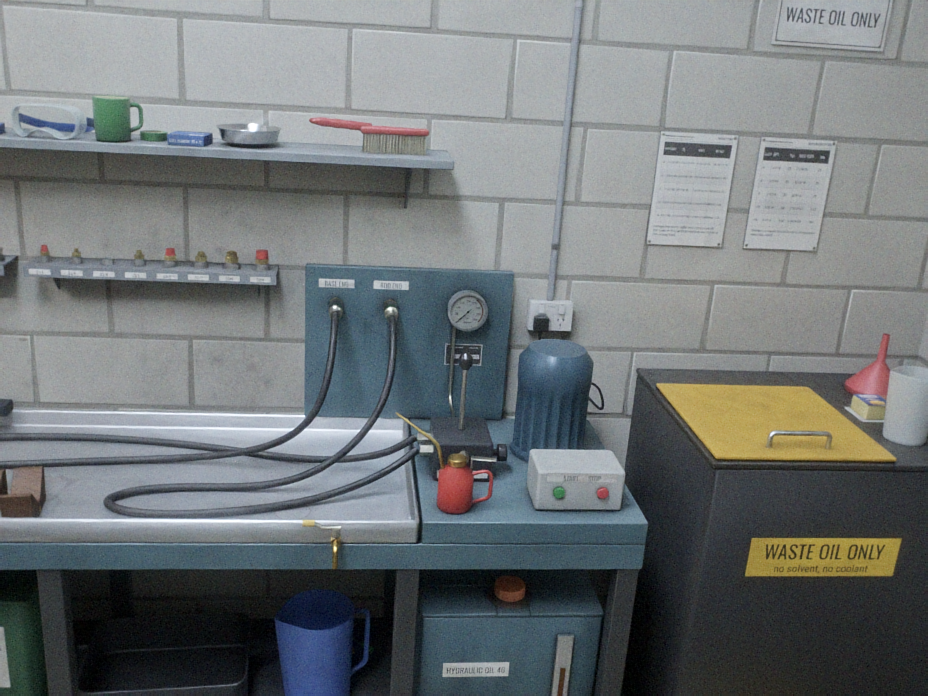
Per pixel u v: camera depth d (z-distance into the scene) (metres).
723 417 2.232
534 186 2.393
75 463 2.224
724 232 2.486
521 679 2.248
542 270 2.470
